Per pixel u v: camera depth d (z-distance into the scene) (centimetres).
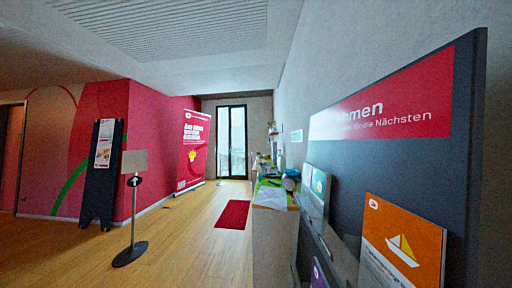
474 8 17.2
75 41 115.7
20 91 213.6
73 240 145.6
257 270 65.0
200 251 127.9
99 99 188.1
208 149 381.7
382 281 18.4
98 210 163.9
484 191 16.8
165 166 244.4
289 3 86.9
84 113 190.6
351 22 40.5
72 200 183.8
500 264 15.8
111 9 89.2
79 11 89.6
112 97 184.8
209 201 235.1
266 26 104.0
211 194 266.4
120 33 108.1
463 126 12.9
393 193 18.8
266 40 118.5
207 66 157.6
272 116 359.8
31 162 200.0
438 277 13.1
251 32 110.2
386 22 29.3
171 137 262.3
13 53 129.4
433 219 14.3
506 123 15.2
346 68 43.4
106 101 186.0
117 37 112.4
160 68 160.0
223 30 107.0
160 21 98.1
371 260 20.4
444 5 20.0
